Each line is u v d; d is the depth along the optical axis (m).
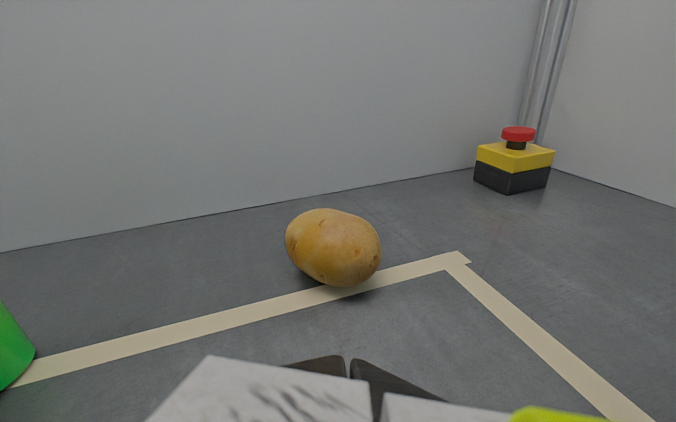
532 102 0.481
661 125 0.364
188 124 0.368
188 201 0.405
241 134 0.390
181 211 0.408
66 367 0.218
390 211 0.400
